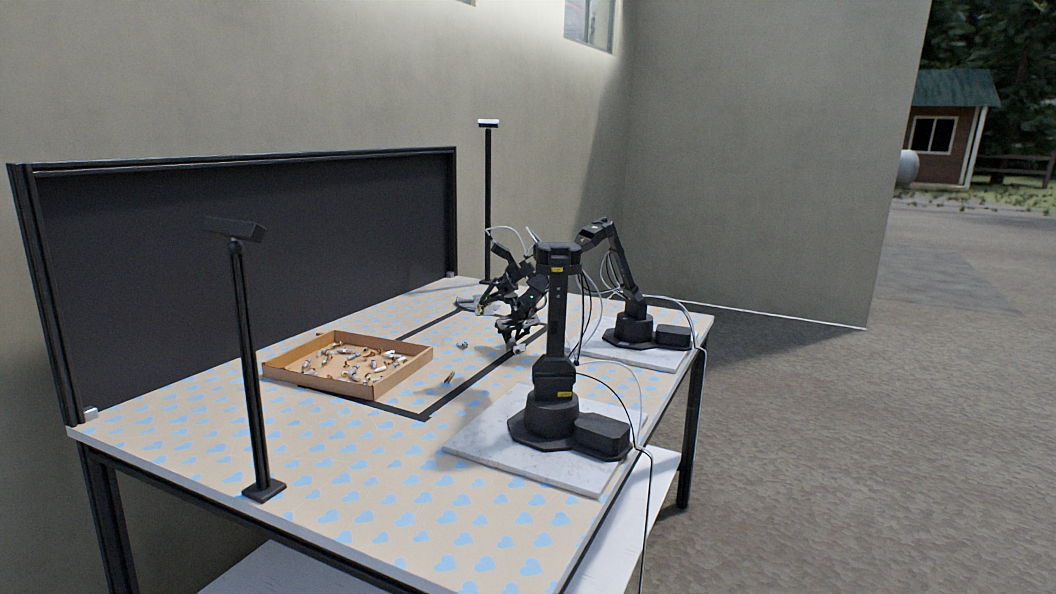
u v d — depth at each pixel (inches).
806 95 184.49
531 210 149.86
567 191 169.35
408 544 40.37
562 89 155.91
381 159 88.65
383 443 52.88
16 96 52.25
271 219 72.08
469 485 47.10
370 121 92.81
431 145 108.01
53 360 52.48
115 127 59.85
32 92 53.25
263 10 72.99
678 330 76.03
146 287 59.45
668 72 201.43
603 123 187.77
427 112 105.50
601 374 68.76
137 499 67.74
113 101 59.33
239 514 46.47
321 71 82.56
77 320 54.15
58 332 52.08
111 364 57.45
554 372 52.69
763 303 205.73
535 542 40.89
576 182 174.54
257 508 43.85
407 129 101.21
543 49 142.62
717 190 203.53
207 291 65.67
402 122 99.76
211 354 67.28
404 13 96.19
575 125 167.45
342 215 82.95
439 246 106.16
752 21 186.29
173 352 63.08
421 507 44.27
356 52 87.97
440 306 92.41
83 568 63.46
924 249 328.37
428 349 70.24
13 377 55.16
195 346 65.32
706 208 206.68
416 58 100.57
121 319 57.69
